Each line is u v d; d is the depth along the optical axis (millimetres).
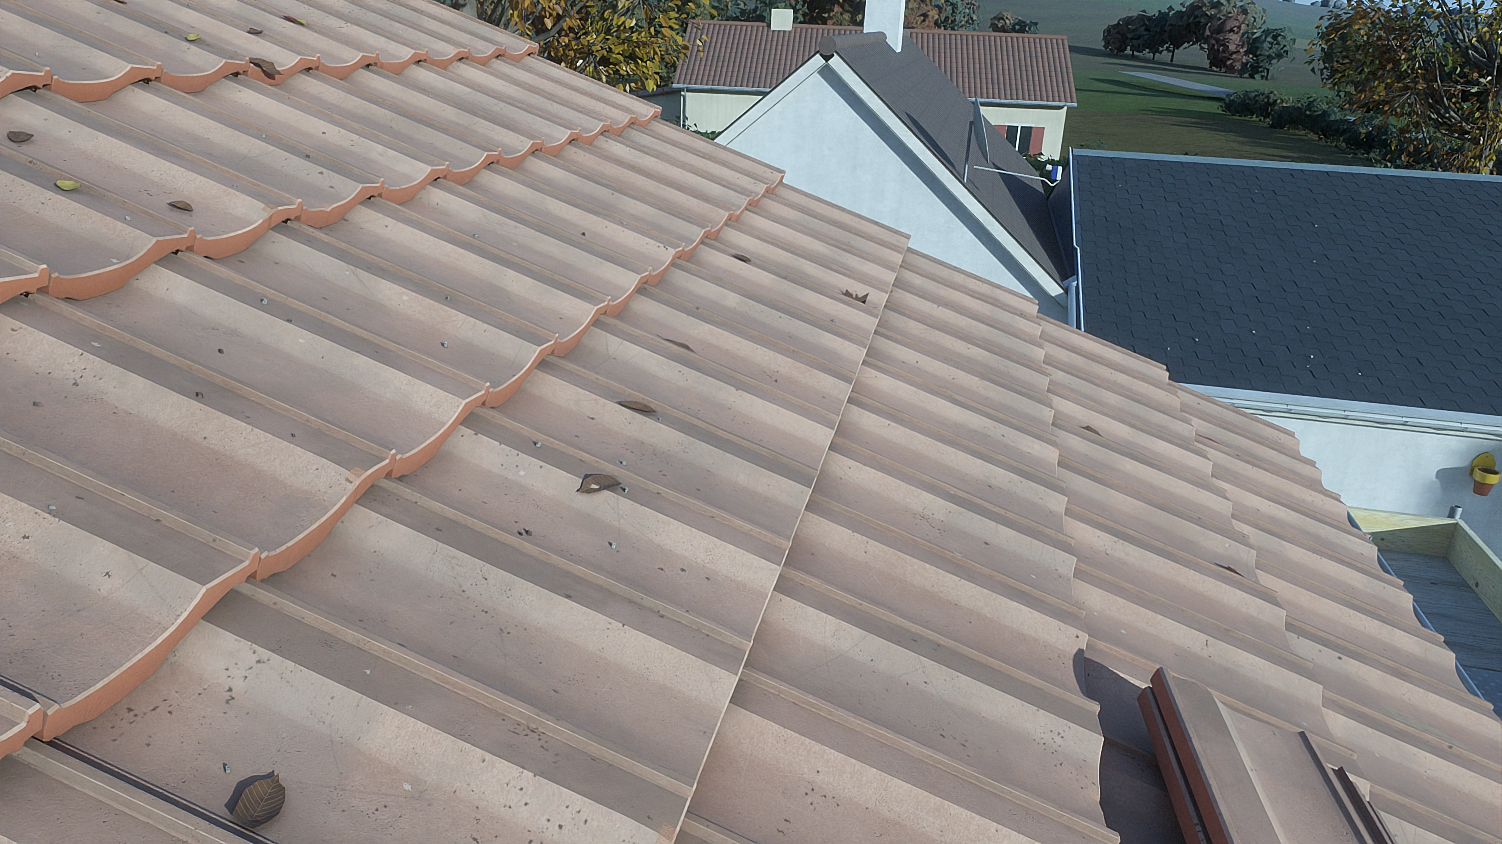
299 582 830
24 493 743
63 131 1275
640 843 708
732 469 1241
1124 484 1812
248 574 776
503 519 1003
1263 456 2442
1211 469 2162
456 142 1800
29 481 758
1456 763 1403
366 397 1054
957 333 2177
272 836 627
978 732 1023
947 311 2309
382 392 1066
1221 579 1598
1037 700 1075
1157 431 2159
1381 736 1401
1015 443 1755
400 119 1807
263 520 836
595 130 2312
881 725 973
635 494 1097
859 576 1204
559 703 813
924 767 923
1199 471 2084
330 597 827
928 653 1079
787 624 1061
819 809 855
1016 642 1198
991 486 1569
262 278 1203
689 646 904
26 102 1288
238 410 925
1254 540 1923
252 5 2028
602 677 859
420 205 1599
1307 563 1916
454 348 1220
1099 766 1065
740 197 2317
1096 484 1770
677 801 749
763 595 1043
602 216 1819
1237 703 1275
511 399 1222
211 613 746
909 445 1588
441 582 887
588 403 1256
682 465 1224
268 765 675
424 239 1446
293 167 1441
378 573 874
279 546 813
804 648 1042
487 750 723
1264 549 1911
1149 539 1633
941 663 1070
